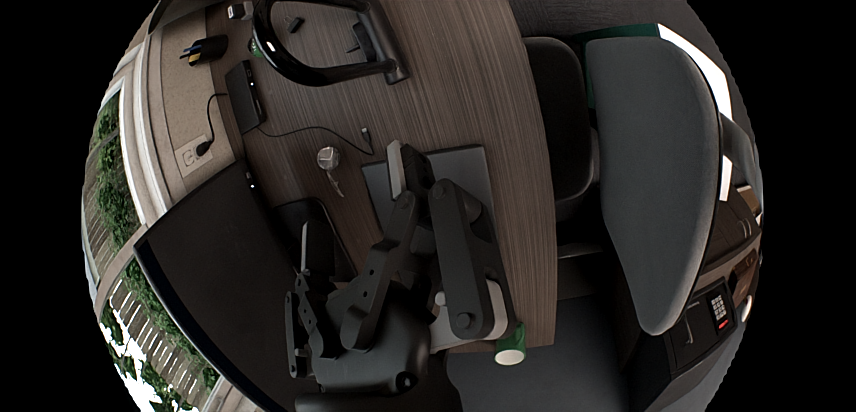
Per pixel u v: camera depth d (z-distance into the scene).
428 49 0.424
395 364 0.098
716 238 0.517
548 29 0.880
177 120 0.424
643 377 0.525
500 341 0.648
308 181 0.608
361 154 0.550
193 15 0.352
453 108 0.470
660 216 0.283
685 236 0.212
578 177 0.735
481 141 0.489
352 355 0.115
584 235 1.137
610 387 0.706
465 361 1.087
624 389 0.660
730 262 0.394
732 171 0.752
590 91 0.859
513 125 0.461
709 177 0.151
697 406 0.254
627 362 0.689
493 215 0.530
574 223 1.249
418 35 0.413
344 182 0.590
